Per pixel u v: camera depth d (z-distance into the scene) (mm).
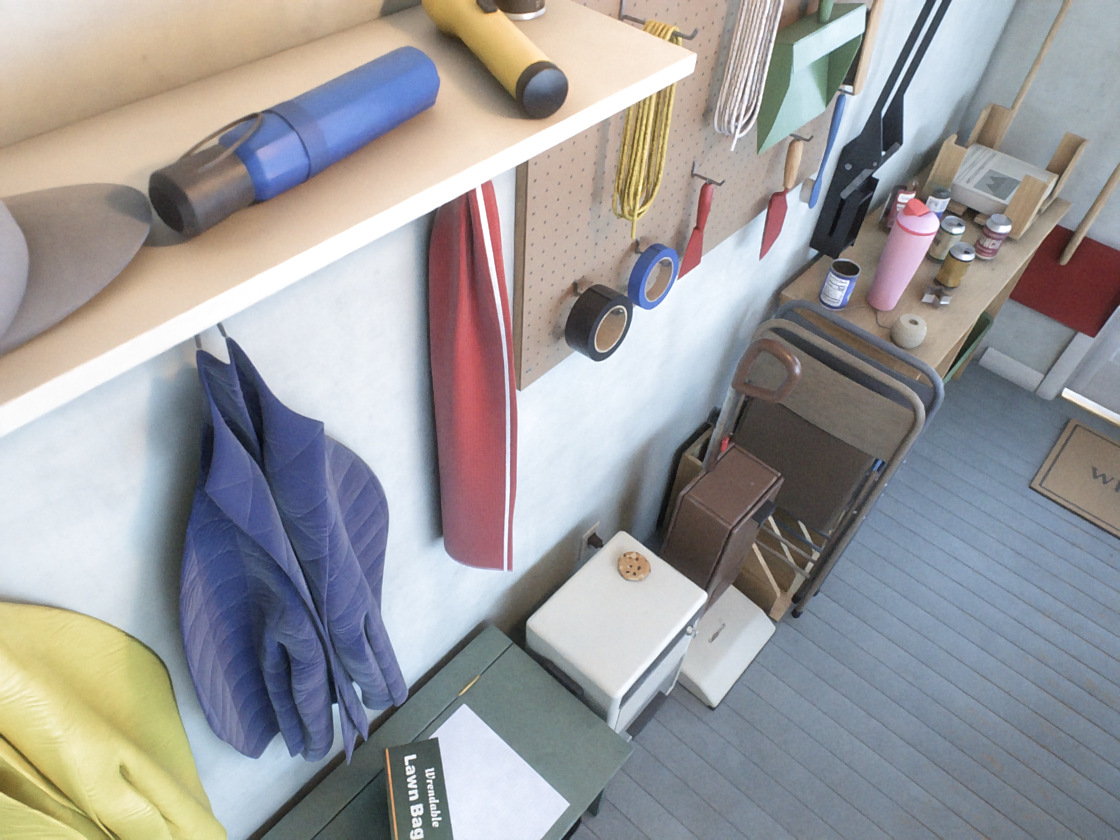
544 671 1772
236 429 884
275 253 530
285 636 1042
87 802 853
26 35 567
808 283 2208
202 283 506
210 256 524
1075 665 2385
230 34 677
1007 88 2650
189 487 922
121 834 954
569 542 2027
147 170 583
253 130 530
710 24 1194
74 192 528
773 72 1299
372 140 613
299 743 1318
